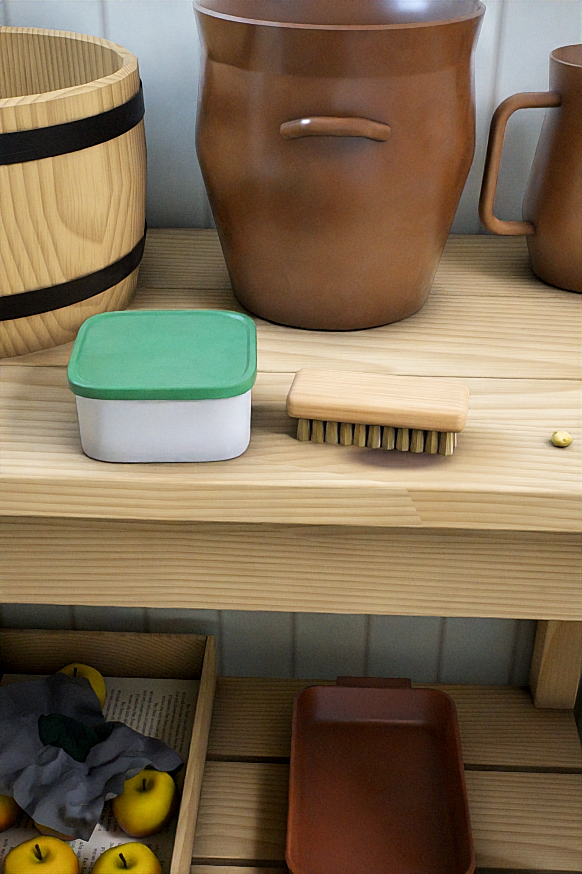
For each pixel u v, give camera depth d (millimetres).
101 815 1225
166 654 1397
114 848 1114
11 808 1179
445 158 885
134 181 931
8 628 1397
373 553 820
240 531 815
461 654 1459
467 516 754
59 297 897
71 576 841
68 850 1118
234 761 1323
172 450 761
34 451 779
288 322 958
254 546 821
